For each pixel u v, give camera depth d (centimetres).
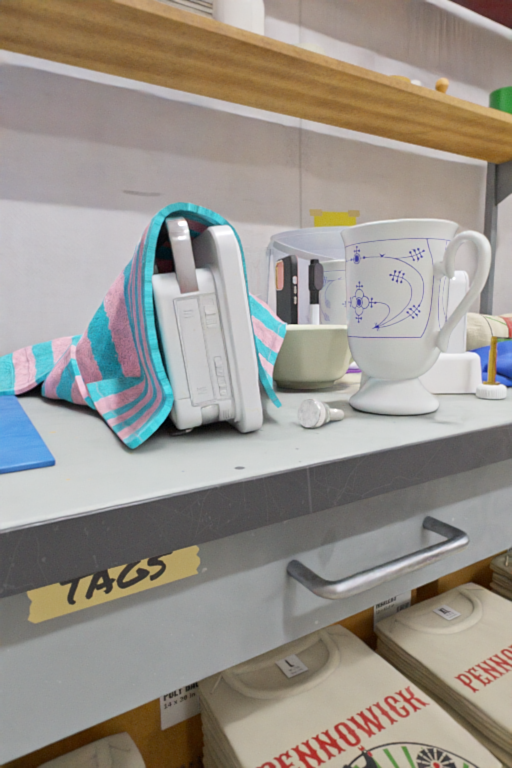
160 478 22.6
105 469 24.0
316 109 111.9
